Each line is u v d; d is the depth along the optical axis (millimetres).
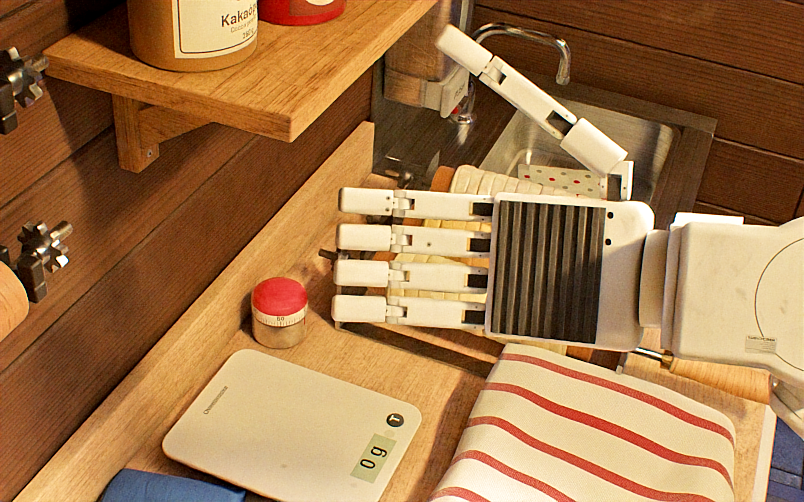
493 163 1569
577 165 1730
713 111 1681
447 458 984
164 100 661
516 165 1713
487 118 1597
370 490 921
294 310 1066
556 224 517
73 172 762
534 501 879
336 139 1289
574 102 1677
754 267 446
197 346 1020
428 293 1073
